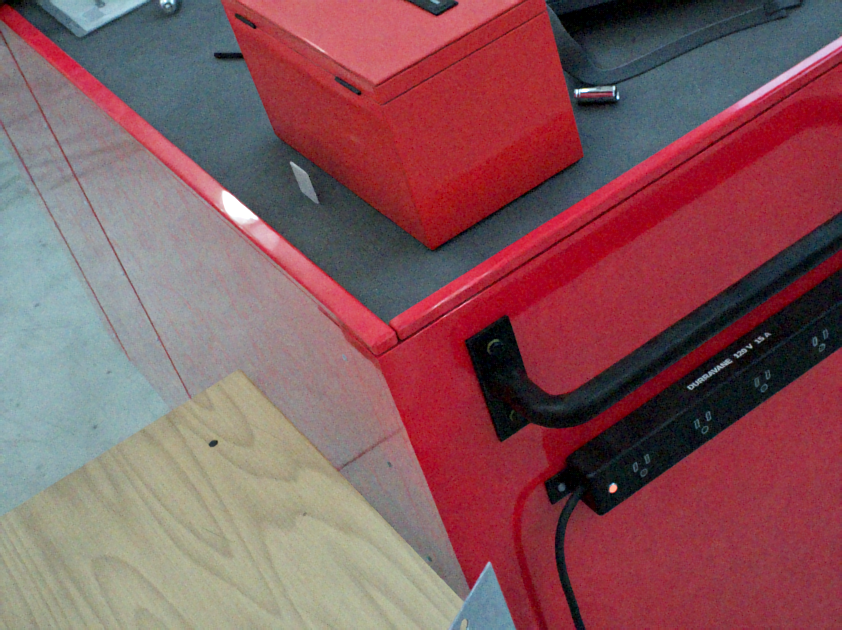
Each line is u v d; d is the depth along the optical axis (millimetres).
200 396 1314
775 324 1306
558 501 1276
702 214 1215
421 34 1108
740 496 1412
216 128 1420
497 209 1184
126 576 1166
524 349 1175
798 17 1286
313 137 1273
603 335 1216
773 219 1264
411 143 1111
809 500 1476
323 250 1215
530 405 1129
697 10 1342
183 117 1455
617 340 1227
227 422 1276
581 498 1274
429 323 1114
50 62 1622
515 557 1278
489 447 1202
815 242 1180
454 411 1164
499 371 1161
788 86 1203
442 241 1168
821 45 1243
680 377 1290
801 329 1294
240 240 1287
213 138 1407
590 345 1213
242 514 1184
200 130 1426
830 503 1498
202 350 1834
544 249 1140
